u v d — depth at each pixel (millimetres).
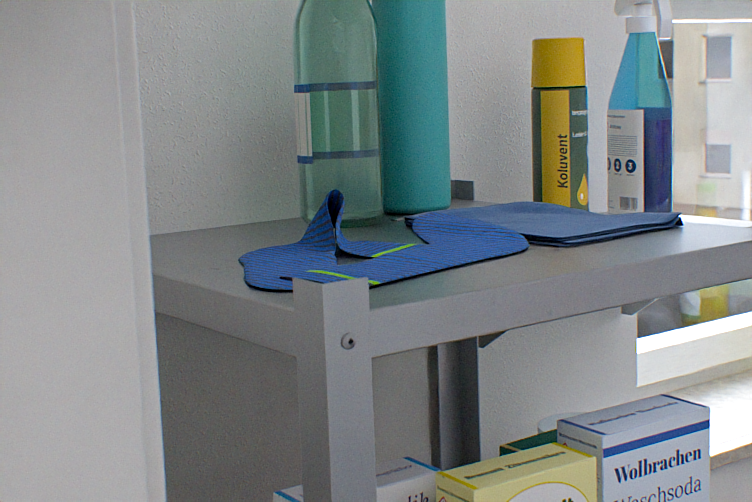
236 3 1091
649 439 871
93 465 491
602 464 848
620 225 961
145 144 1052
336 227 883
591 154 1386
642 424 867
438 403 1284
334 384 664
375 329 681
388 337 687
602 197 1404
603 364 1434
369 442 683
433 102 1101
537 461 824
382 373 1235
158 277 835
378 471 846
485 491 777
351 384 671
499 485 783
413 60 1089
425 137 1101
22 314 467
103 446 493
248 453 1147
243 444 1143
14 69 455
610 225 963
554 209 1061
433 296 710
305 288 668
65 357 479
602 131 1393
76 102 471
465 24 1255
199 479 1118
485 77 1278
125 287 491
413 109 1096
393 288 742
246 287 765
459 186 1244
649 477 875
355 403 674
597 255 839
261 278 779
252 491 1154
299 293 674
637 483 868
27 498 475
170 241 999
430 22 1090
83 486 489
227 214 1107
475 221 997
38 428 475
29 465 474
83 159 475
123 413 496
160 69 1053
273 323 708
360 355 673
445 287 738
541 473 802
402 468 850
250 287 765
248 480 1150
